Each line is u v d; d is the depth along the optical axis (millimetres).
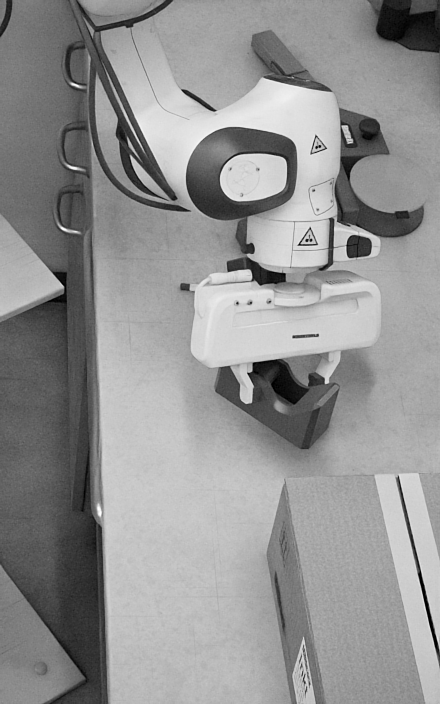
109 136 2133
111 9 1533
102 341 1916
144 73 1668
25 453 2921
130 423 1846
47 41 2710
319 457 1848
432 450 1874
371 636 1559
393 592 1593
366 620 1570
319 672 1531
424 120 2228
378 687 1526
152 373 1895
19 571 2767
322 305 1744
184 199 1632
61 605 2736
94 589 2763
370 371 1937
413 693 1526
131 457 1816
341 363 1939
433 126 2223
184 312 1959
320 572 1597
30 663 2648
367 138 2118
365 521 1642
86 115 2570
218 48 2270
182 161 1614
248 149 1604
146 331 1933
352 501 1655
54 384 3026
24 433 2948
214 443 1842
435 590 1600
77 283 2706
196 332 1709
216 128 1610
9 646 2662
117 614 1690
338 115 1673
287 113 1638
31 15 2669
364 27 2337
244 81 2233
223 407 1876
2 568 2752
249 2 2341
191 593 1716
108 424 1841
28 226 3013
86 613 2732
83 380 2499
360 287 1745
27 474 2893
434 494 1673
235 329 1702
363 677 1530
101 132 2136
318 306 1742
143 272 1991
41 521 2835
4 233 2049
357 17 2350
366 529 1636
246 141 1607
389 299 2013
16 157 2889
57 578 2768
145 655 1664
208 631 1690
